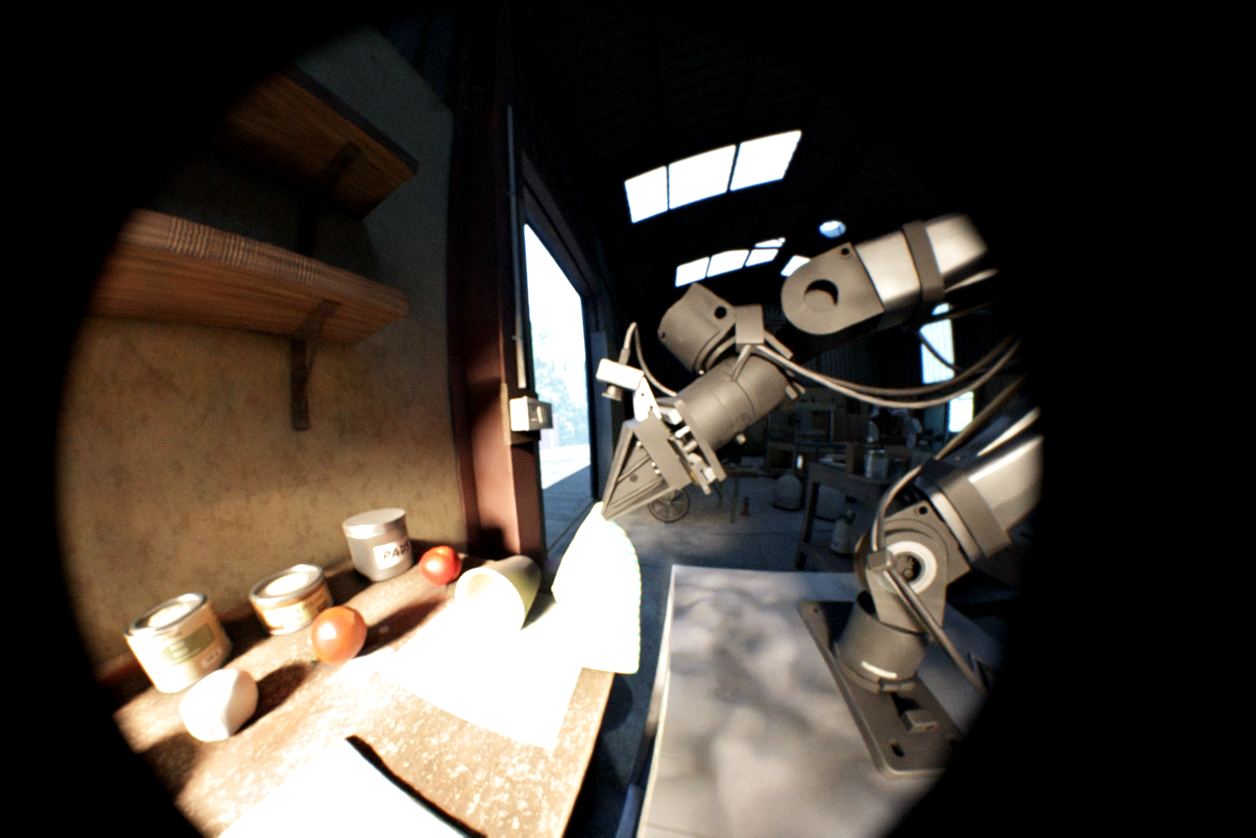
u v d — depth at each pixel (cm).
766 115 134.1
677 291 651.1
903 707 6.8
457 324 74.0
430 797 9.8
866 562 10.4
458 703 17.6
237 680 11.7
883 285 7.5
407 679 19.6
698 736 11.8
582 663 20.9
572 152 216.1
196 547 21.4
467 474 82.1
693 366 21.1
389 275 50.6
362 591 34.3
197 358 20.4
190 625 13.0
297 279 20.4
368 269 45.2
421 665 21.5
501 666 22.0
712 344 18.6
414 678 19.8
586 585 23.3
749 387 16.4
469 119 58.3
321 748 11.3
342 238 37.5
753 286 640.4
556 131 179.0
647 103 148.2
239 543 27.6
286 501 35.5
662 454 19.8
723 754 10.1
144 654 8.4
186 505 20.6
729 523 238.3
